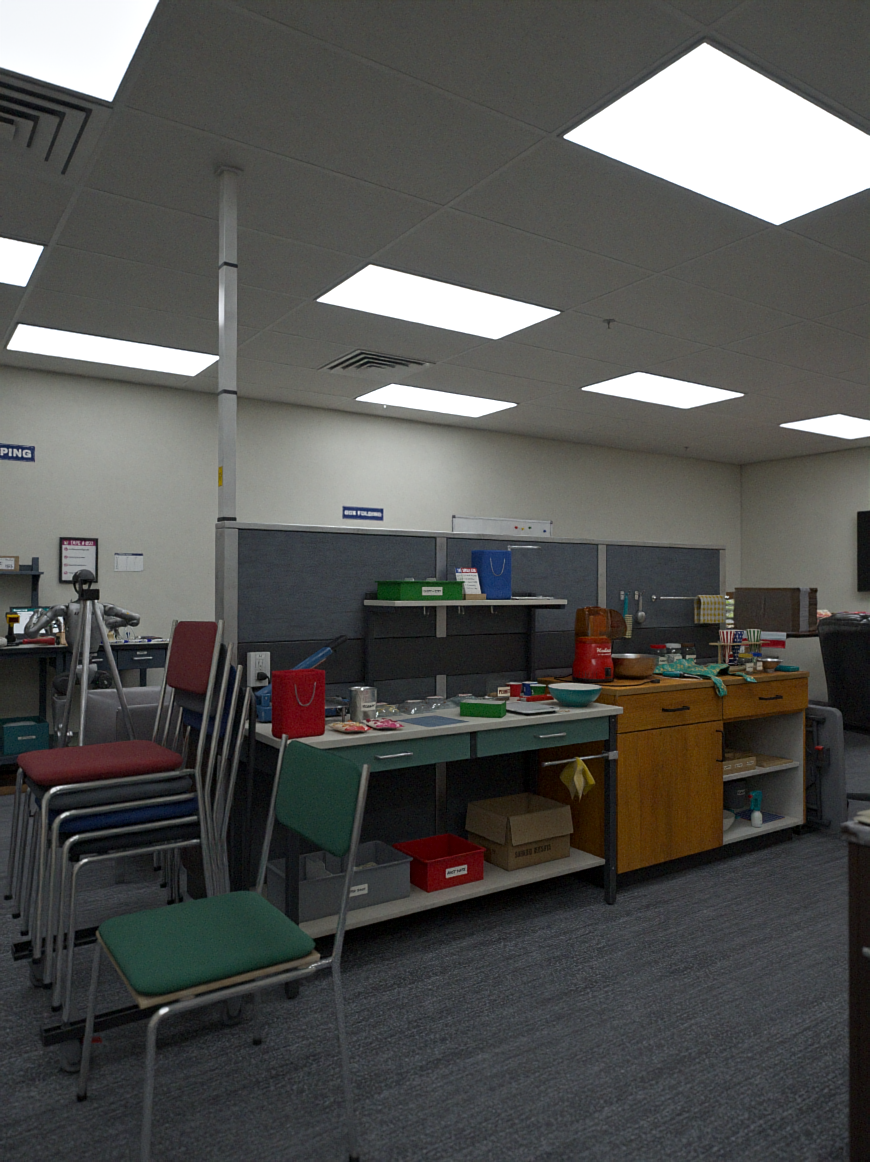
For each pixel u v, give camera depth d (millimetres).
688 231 3411
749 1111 1914
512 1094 1976
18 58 2289
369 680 3125
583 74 2371
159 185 3030
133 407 5938
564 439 8178
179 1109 1917
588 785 3059
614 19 2142
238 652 2882
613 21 2149
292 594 3000
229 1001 2273
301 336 4845
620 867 3239
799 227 3371
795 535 9209
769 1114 1903
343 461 6872
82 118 2571
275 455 6538
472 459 7611
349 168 2905
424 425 7321
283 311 4409
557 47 2253
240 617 2890
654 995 2459
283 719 2465
